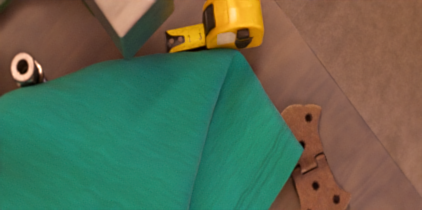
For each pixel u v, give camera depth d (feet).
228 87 1.936
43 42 1.990
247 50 1.996
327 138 1.952
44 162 1.782
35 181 1.797
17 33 1.994
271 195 1.882
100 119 1.814
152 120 1.842
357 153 1.946
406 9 5.164
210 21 1.868
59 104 1.802
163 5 1.724
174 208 1.797
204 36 1.972
